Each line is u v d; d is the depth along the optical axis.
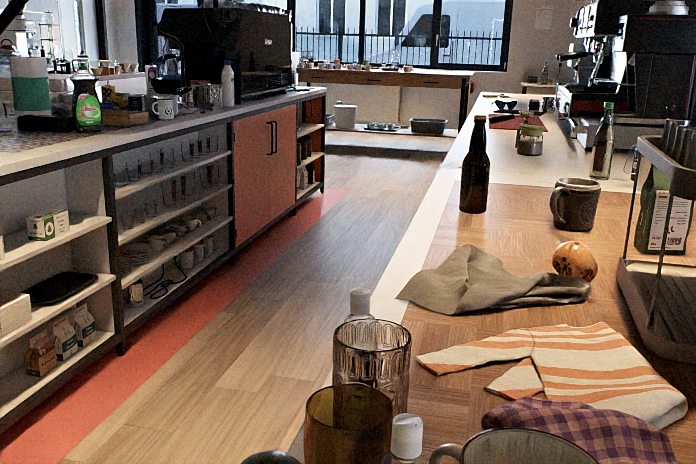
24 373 2.390
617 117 2.552
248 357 2.775
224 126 3.664
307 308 3.297
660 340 0.857
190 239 3.340
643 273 1.130
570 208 1.444
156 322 3.085
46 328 2.567
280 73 4.559
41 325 2.536
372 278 3.740
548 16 8.943
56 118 2.621
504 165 2.226
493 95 5.040
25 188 2.381
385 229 4.720
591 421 0.658
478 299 0.994
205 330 3.017
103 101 3.725
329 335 3.004
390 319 0.967
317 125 5.495
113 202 2.580
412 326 0.943
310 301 3.386
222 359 2.751
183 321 3.104
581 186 1.424
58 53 9.057
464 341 0.900
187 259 3.484
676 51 2.445
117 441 2.178
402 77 7.616
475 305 0.988
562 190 1.415
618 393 0.736
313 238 4.455
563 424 0.654
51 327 2.596
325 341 2.943
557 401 0.744
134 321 2.849
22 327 2.156
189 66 3.916
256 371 2.661
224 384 2.554
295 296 3.446
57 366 2.447
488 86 9.365
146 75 4.114
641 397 0.712
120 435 2.211
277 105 4.367
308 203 5.397
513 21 9.065
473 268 1.139
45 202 2.494
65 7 9.282
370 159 7.477
